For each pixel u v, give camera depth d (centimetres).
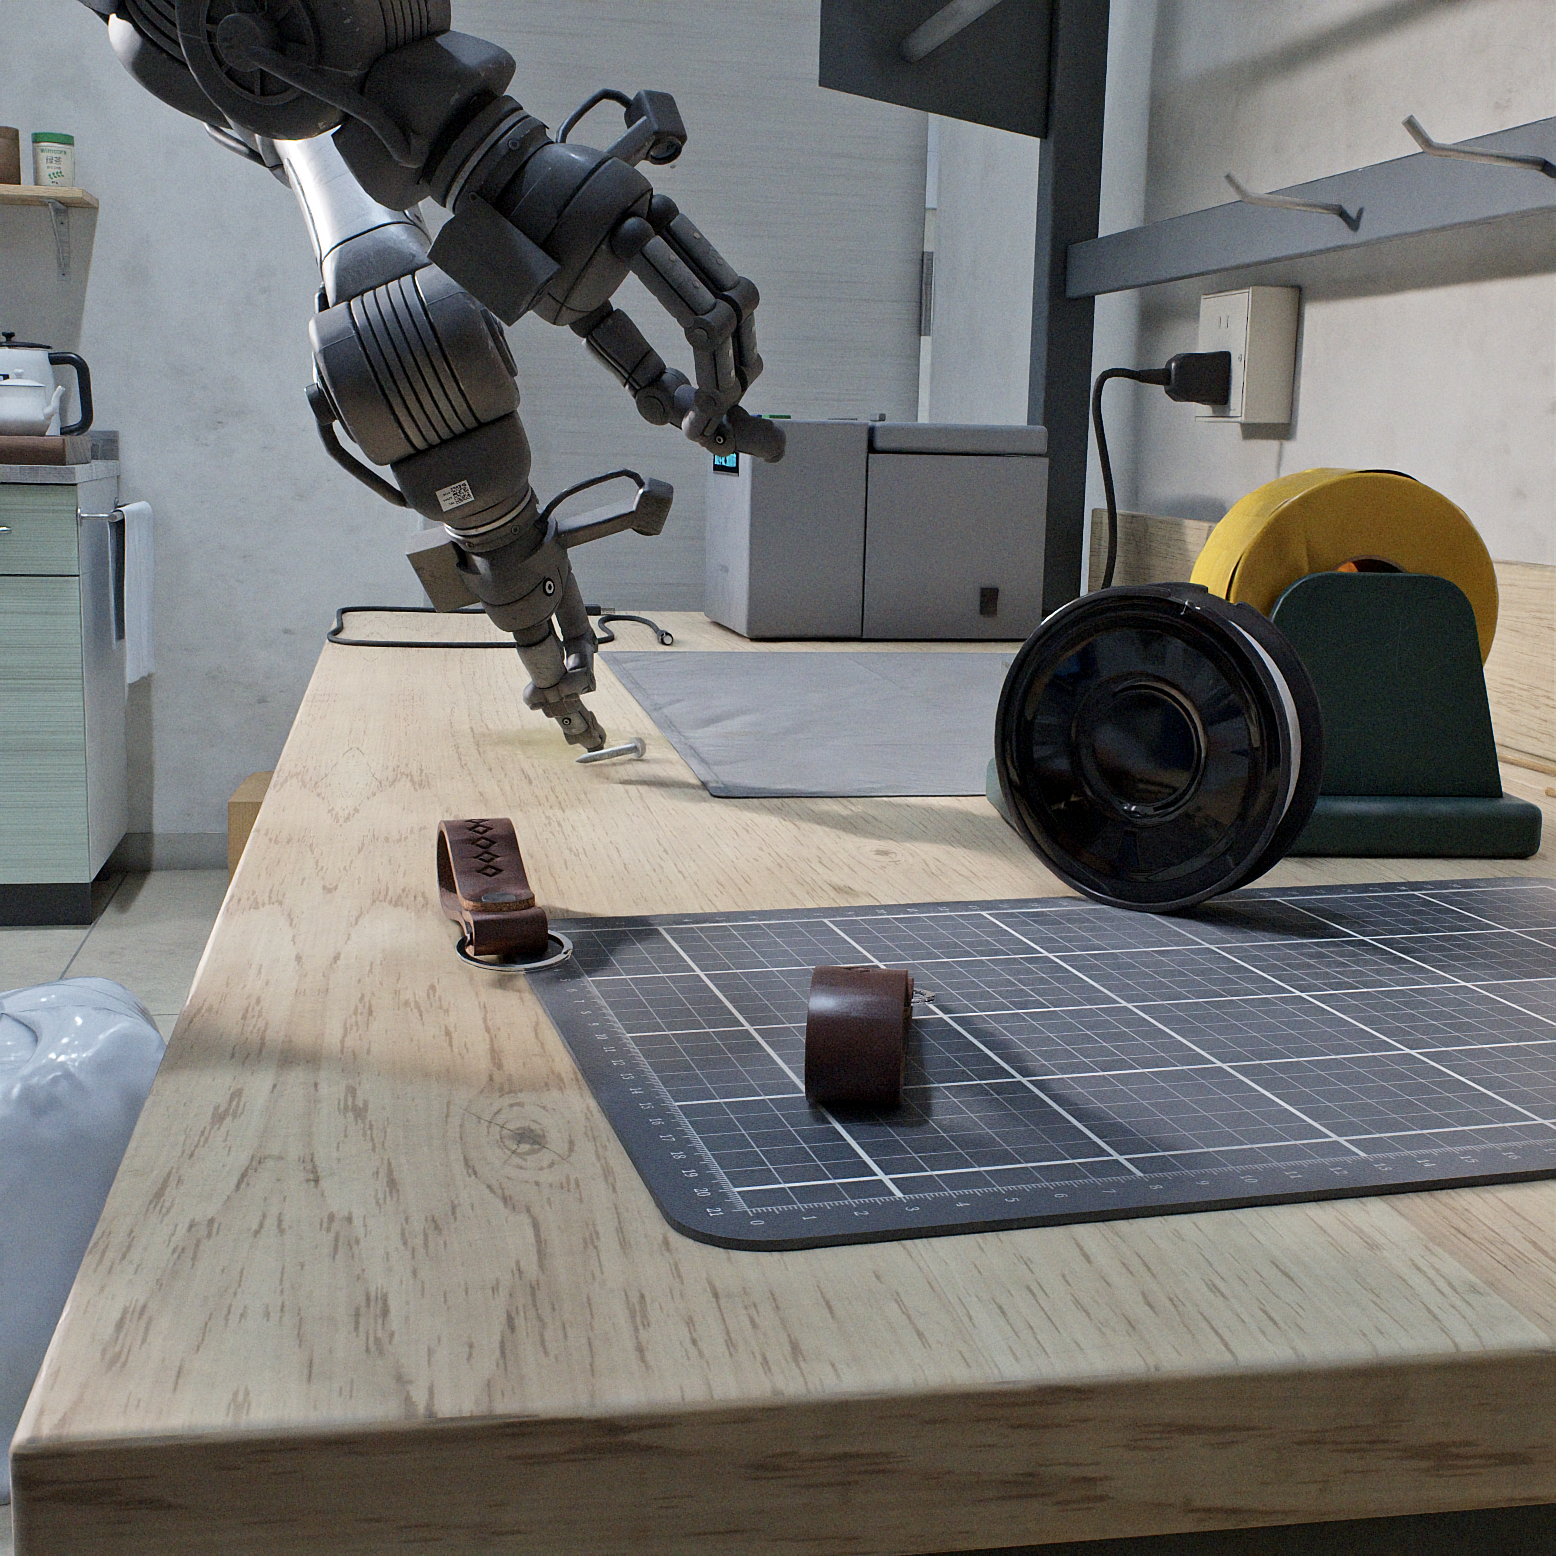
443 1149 40.2
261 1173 38.7
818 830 73.3
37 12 387.1
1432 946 57.7
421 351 71.3
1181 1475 31.9
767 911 59.9
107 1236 35.6
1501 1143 41.5
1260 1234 37.0
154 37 81.6
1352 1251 36.3
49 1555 28.8
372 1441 29.4
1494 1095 44.6
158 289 399.8
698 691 110.4
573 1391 30.3
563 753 88.6
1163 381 131.6
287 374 407.1
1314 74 126.1
